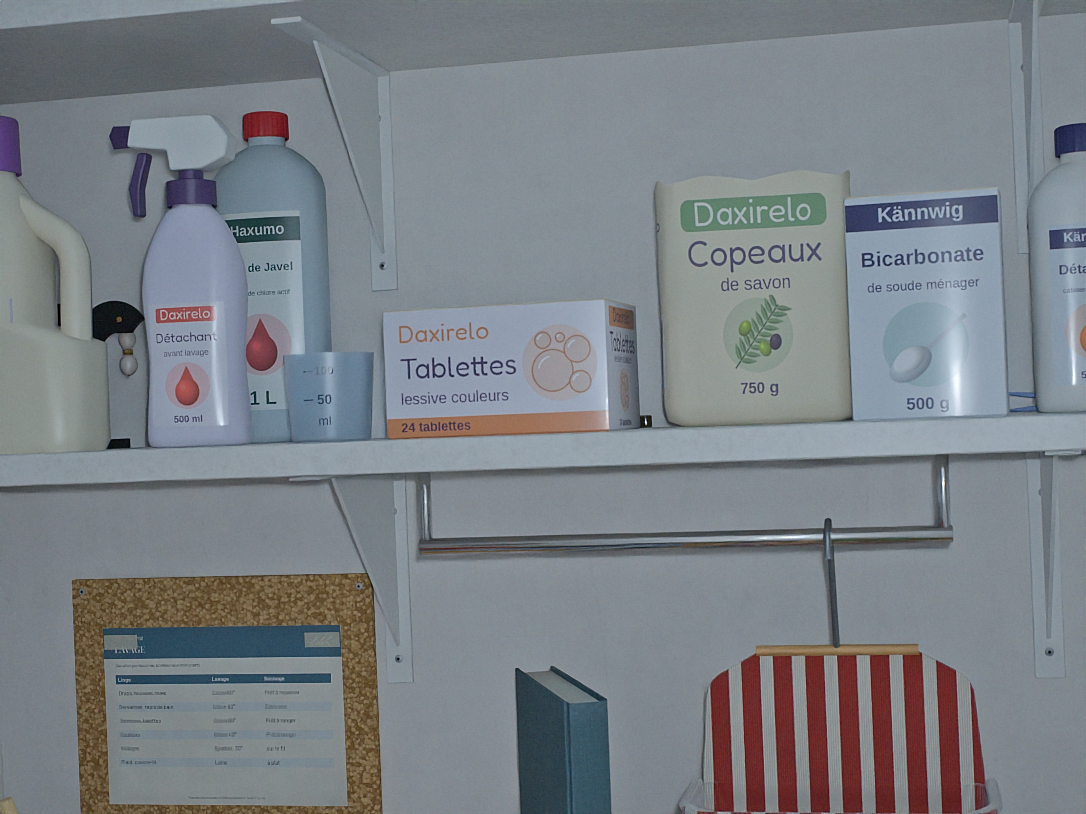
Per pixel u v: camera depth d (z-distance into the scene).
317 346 1.351
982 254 1.136
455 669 1.408
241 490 1.446
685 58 1.367
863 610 1.339
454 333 1.201
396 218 1.417
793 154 1.350
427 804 1.413
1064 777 1.308
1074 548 1.306
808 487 1.348
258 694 1.433
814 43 1.346
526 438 1.138
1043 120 1.310
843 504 1.342
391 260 1.413
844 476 1.342
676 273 1.240
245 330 1.266
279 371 1.342
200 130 1.254
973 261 1.138
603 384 1.173
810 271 1.225
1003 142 1.316
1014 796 1.316
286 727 1.428
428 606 1.413
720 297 1.235
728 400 1.233
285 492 1.438
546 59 1.391
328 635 1.419
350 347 1.426
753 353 1.231
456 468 1.148
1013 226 1.315
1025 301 1.313
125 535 1.468
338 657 1.418
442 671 1.410
